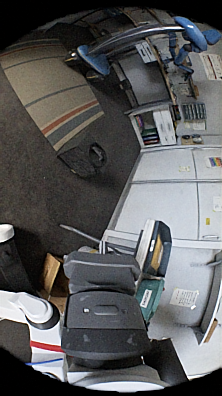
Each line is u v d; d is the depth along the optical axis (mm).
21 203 592
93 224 1226
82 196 1093
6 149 454
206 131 1876
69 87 759
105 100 1283
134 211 1517
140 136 2164
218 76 821
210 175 1341
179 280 780
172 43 425
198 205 1208
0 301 148
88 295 86
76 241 1016
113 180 1542
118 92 1484
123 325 60
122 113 1695
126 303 86
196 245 897
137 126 2021
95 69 724
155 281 396
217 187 1231
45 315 185
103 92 1223
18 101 407
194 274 759
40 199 724
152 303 329
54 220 827
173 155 1905
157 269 658
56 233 836
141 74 1376
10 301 175
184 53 420
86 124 1059
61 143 841
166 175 1657
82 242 1080
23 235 589
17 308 173
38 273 636
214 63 620
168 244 757
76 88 835
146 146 2319
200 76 1015
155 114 1691
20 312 165
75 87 820
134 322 67
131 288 119
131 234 1234
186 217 1188
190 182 1457
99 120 1231
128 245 1183
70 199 971
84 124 1035
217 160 1442
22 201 599
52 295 524
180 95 1510
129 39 362
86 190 1137
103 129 1312
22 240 577
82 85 889
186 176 1499
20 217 582
